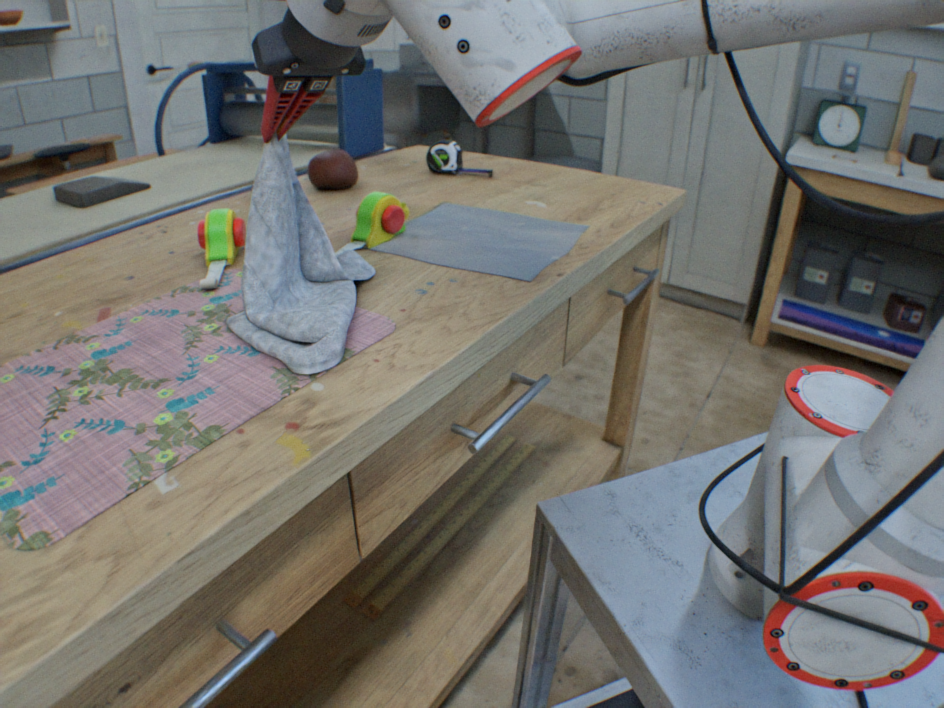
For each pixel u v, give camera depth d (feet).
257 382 1.705
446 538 3.886
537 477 4.459
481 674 3.786
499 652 3.940
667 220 3.897
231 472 1.372
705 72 7.038
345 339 1.828
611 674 3.782
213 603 1.349
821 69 7.652
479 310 2.152
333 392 1.681
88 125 9.663
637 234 3.160
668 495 2.207
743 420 6.361
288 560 1.561
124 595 1.042
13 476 1.295
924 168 6.745
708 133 7.518
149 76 10.348
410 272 2.447
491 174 3.925
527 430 4.957
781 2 1.059
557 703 3.600
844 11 1.035
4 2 7.747
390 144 12.582
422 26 1.045
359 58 1.488
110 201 3.555
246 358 1.821
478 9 0.990
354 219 3.073
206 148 5.072
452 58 1.052
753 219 7.660
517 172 4.078
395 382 1.734
